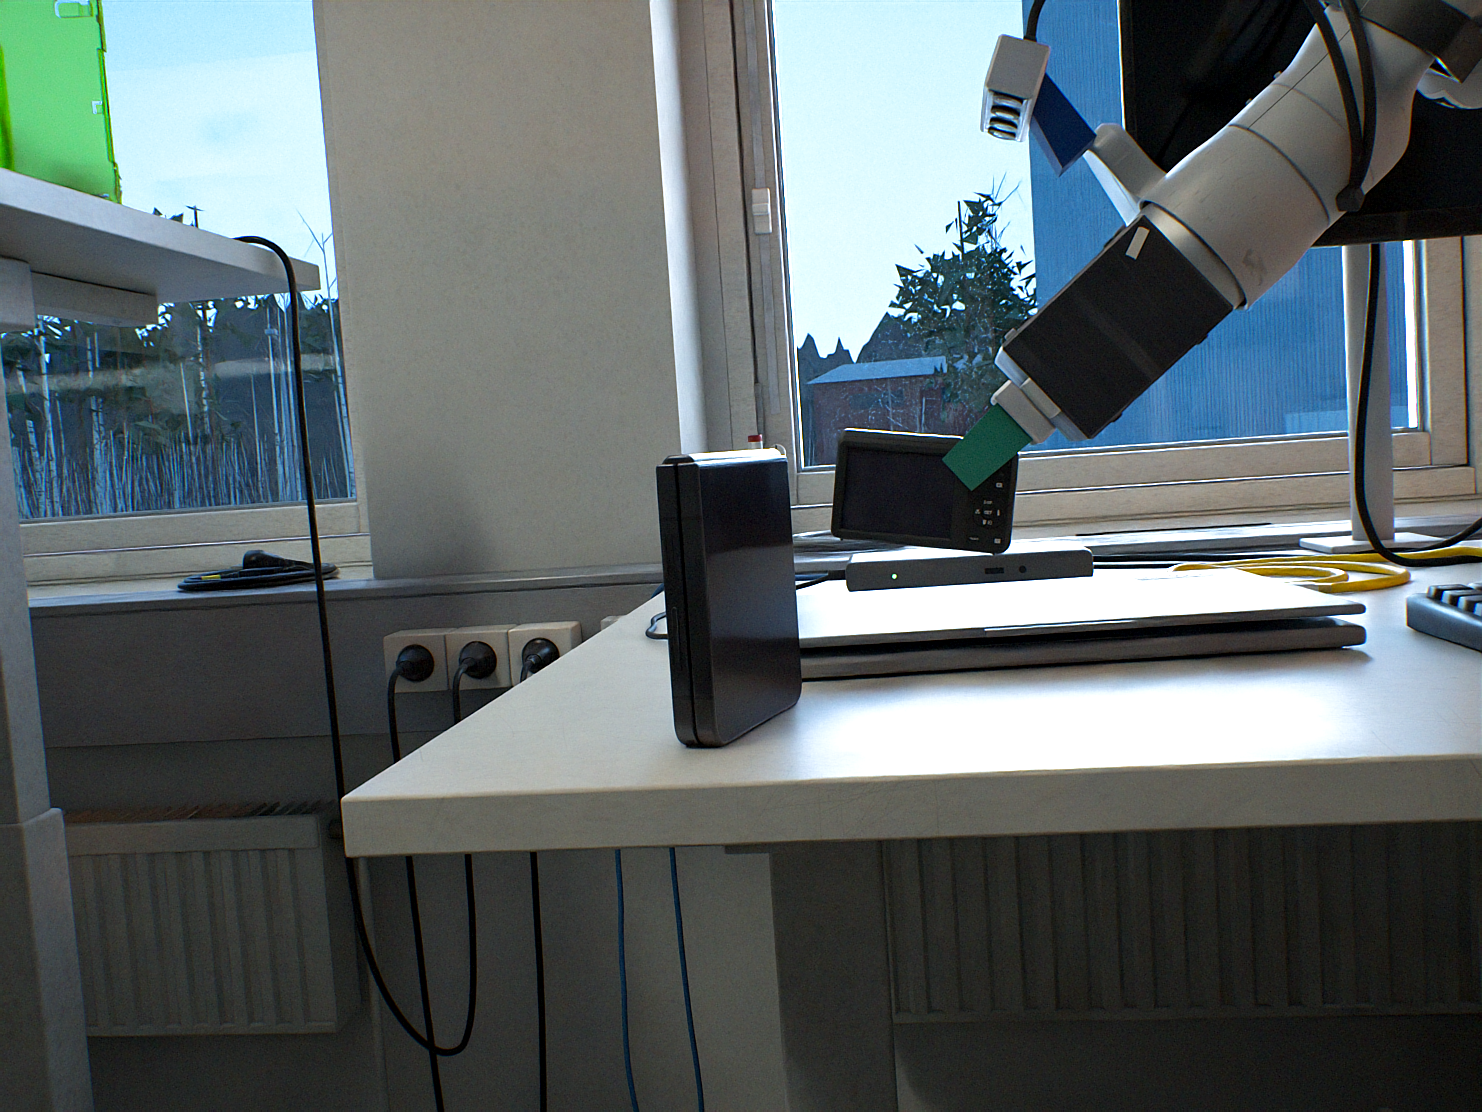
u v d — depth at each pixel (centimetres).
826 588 120.0
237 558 180.9
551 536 153.1
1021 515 168.5
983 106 66.5
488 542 154.0
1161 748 52.3
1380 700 58.2
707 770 53.8
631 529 151.9
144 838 151.0
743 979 154.8
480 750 60.6
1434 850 135.5
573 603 141.1
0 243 98.9
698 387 166.7
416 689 139.1
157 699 147.4
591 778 53.8
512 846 52.7
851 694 68.1
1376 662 67.0
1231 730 54.5
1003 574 109.0
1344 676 64.0
